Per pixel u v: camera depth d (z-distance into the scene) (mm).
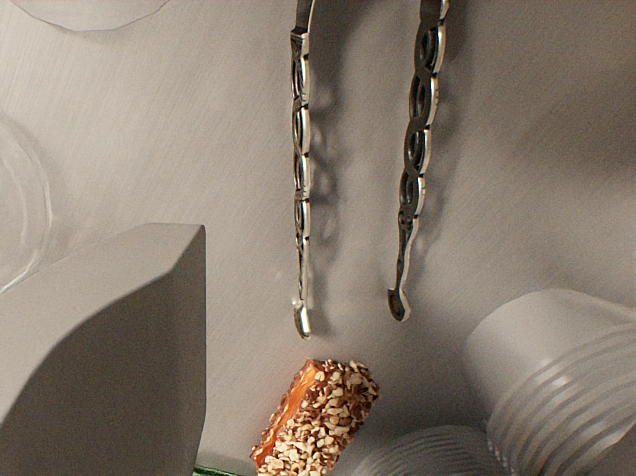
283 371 243
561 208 196
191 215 201
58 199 199
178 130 183
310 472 259
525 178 190
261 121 181
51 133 185
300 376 241
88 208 201
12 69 174
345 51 168
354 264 211
